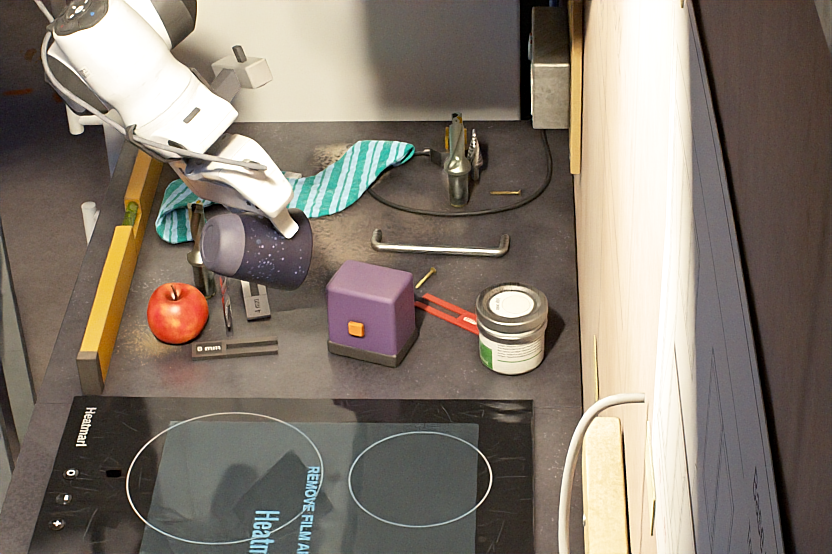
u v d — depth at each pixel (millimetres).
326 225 2296
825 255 403
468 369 2047
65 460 1928
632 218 1120
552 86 2036
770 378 493
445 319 2123
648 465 905
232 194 1859
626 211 1184
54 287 3782
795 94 446
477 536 1815
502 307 2017
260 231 1888
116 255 2165
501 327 1992
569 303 2144
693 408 689
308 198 2335
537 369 2043
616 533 1122
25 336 3643
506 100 2508
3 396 3484
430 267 2213
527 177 2374
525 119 2603
